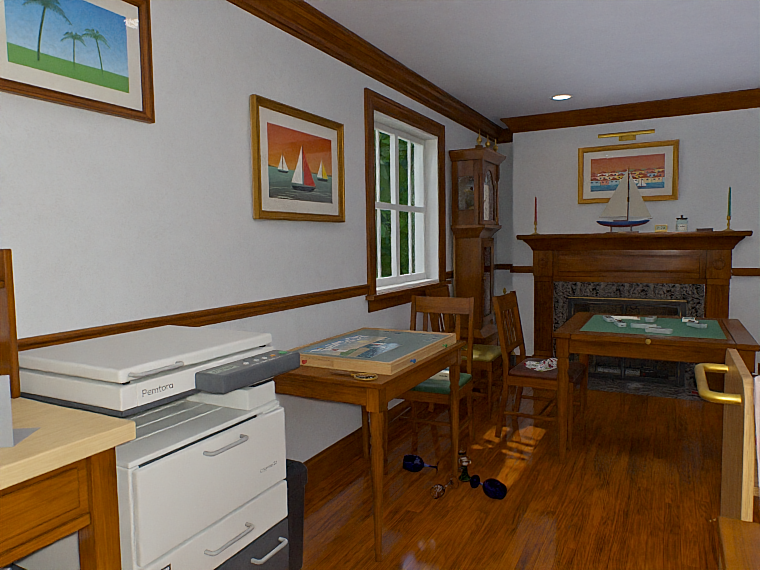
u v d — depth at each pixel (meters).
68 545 1.414
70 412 1.280
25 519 1.040
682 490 2.803
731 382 1.296
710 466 3.089
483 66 3.650
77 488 1.131
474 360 3.955
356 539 2.390
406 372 2.309
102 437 1.140
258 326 2.523
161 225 2.031
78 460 1.135
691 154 4.615
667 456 3.239
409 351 2.514
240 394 1.676
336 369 2.361
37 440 1.099
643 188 4.779
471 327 3.466
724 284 4.532
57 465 1.057
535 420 3.915
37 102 1.627
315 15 2.722
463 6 2.705
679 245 4.638
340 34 2.952
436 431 3.721
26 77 1.575
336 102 3.068
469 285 4.644
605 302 5.337
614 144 4.882
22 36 1.563
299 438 2.824
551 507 2.647
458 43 3.214
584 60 3.558
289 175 2.666
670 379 4.901
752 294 4.485
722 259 4.518
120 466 1.295
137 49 1.898
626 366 5.114
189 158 2.143
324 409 3.024
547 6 2.720
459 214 4.593
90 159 1.778
